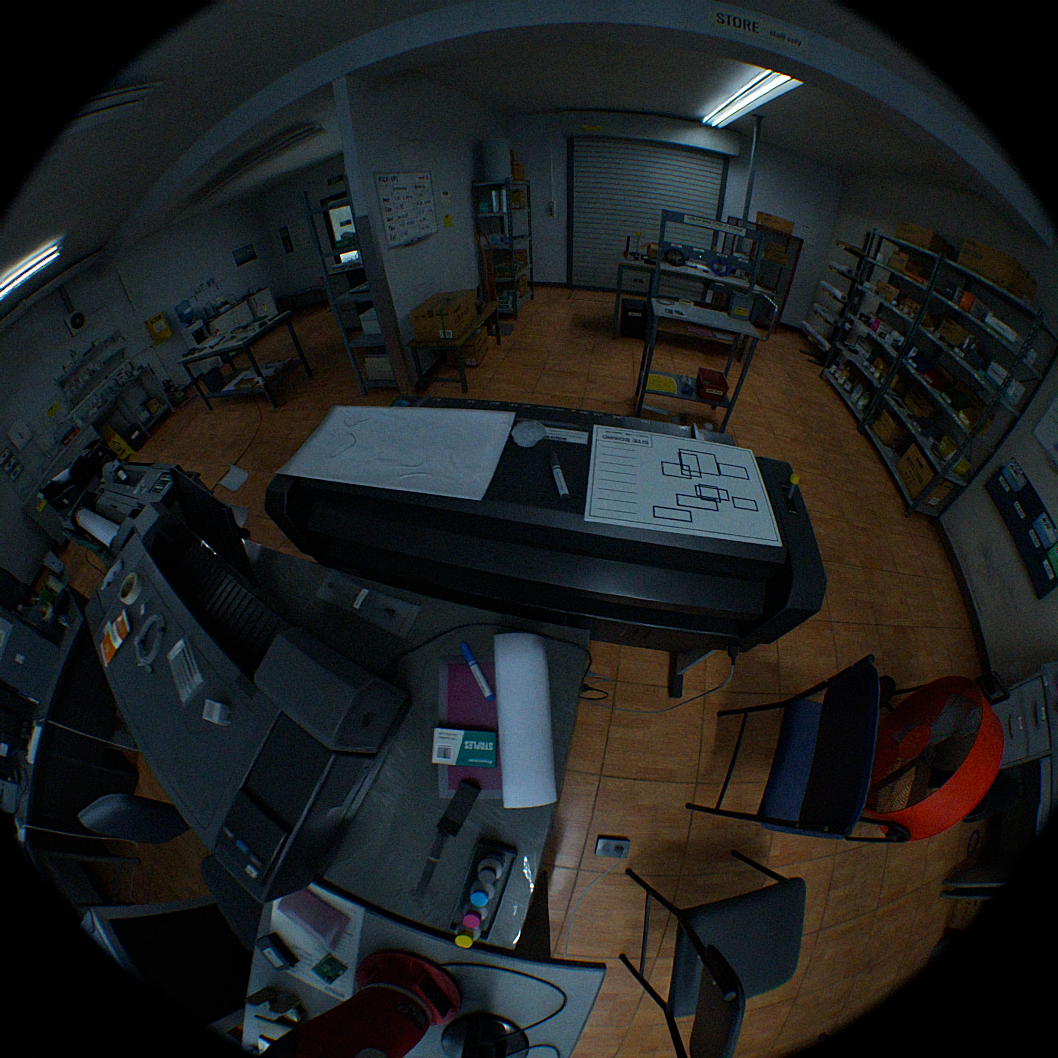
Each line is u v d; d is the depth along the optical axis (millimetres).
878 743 814
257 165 1820
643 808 967
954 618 1144
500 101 2025
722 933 366
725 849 798
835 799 378
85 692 619
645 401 2530
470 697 630
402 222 1830
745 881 682
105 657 397
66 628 601
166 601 529
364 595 750
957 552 1329
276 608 750
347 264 3307
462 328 2392
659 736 1144
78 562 1694
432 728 589
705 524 622
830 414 2520
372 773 500
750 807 890
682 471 713
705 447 763
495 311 2951
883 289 1794
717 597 658
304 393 2969
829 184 2055
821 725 582
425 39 578
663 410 2445
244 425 2736
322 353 3616
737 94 1031
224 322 3780
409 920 342
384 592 783
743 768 1002
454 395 2663
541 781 445
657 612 787
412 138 1491
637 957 542
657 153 2657
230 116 717
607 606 806
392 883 379
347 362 3316
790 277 3090
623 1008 365
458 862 419
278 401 2944
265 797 324
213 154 927
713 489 678
